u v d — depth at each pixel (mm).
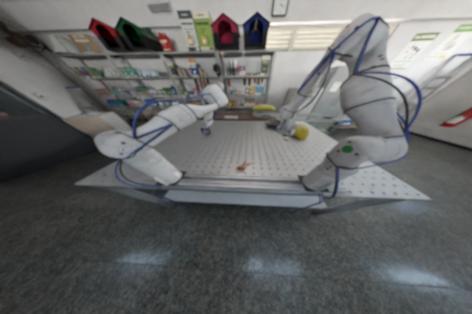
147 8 1615
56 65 2344
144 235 886
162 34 1730
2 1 1624
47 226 946
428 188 1290
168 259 761
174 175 433
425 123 2586
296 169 560
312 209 1071
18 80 1677
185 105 337
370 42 249
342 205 725
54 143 1651
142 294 631
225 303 604
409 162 1742
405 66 2084
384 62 232
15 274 701
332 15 1588
